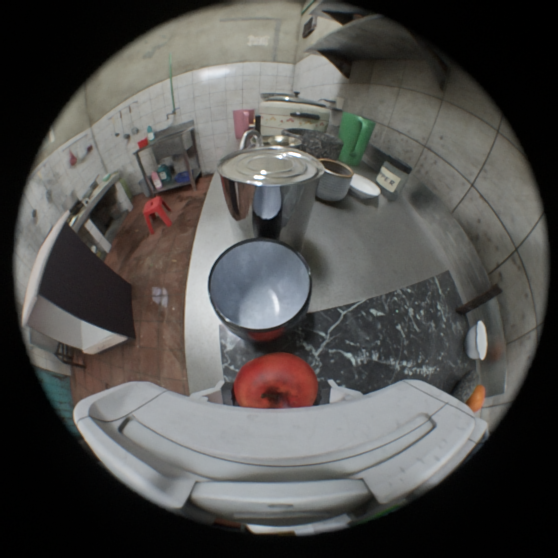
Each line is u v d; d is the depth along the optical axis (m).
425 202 0.302
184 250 1.153
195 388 0.114
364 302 0.182
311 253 0.218
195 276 0.184
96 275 0.499
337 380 0.131
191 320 0.154
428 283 0.206
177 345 0.767
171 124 1.063
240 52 0.479
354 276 0.203
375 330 0.162
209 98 0.957
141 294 0.899
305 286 0.131
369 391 0.121
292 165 0.127
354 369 0.137
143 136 0.997
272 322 0.151
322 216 0.264
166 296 0.929
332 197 0.268
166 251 1.131
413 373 0.126
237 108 1.178
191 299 0.167
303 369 0.097
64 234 0.217
